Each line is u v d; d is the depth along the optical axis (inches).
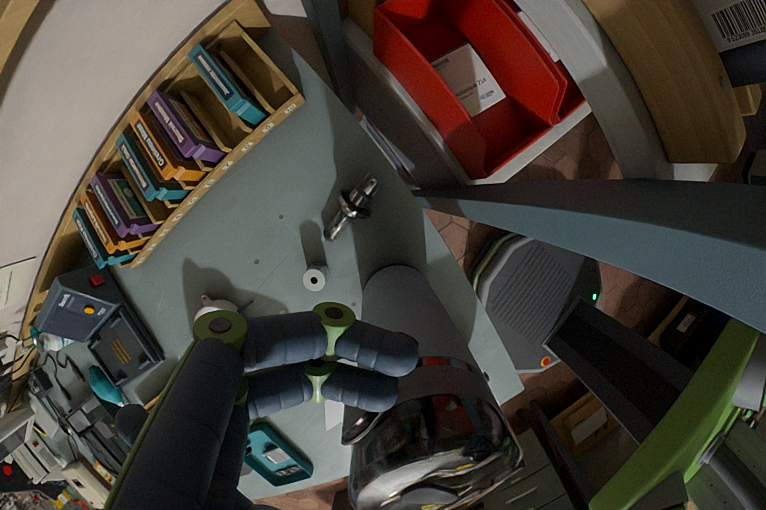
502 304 36.49
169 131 9.69
